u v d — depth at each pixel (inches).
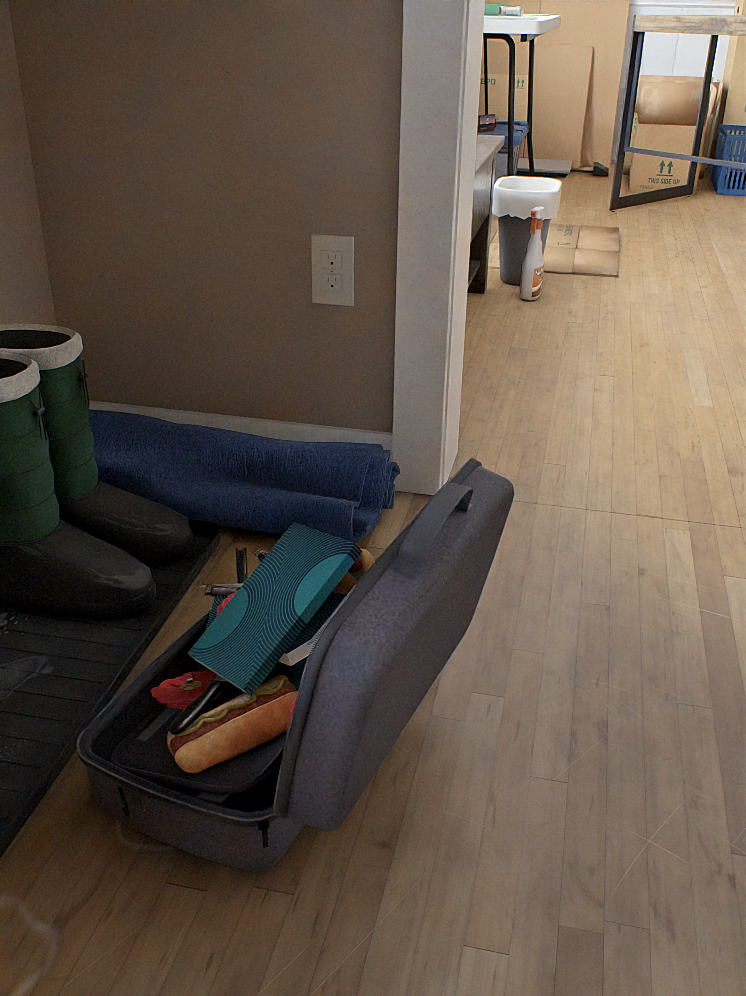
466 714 47.92
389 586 34.01
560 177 191.09
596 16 195.44
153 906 37.60
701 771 44.63
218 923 36.96
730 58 187.05
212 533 62.69
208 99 60.12
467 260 67.21
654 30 144.93
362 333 65.03
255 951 35.90
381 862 39.67
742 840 41.00
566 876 39.19
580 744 46.12
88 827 41.09
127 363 70.25
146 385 70.75
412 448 67.41
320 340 65.96
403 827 41.36
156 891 38.23
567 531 64.49
